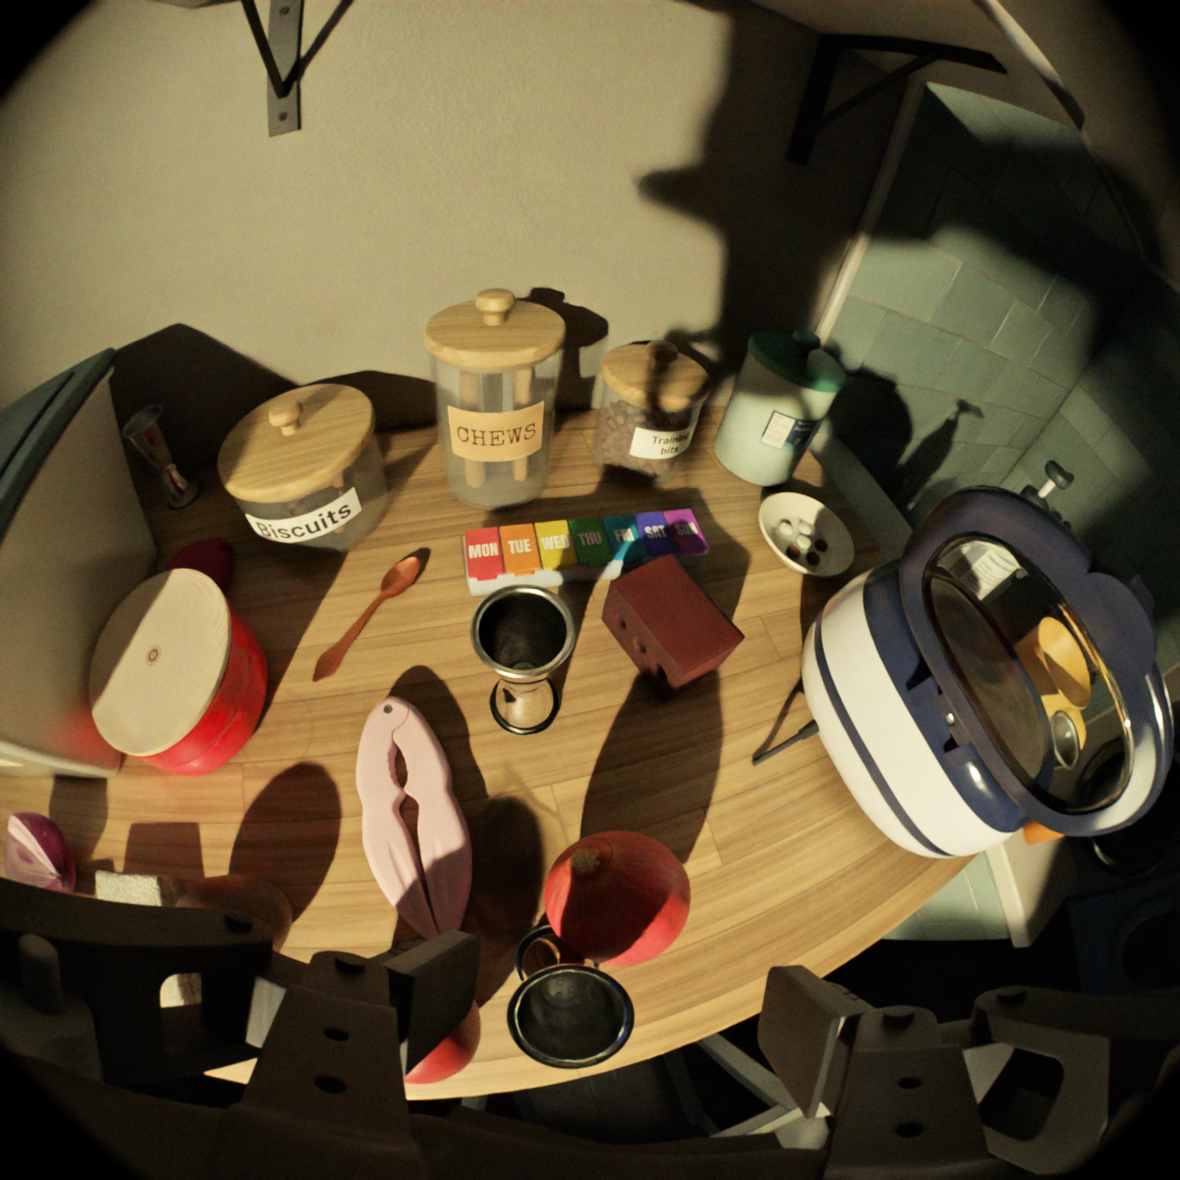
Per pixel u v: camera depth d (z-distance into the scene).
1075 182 0.226
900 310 0.431
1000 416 0.677
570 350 0.410
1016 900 0.236
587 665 0.300
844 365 0.495
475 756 0.253
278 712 0.242
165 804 0.183
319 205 0.224
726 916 0.211
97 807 0.158
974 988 0.688
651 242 0.334
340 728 0.246
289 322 0.291
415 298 0.320
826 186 0.300
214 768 0.202
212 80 0.096
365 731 0.234
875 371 0.514
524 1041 0.099
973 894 0.290
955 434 0.689
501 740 0.261
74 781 0.158
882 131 0.242
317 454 0.264
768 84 0.211
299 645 0.272
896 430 0.634
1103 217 0.261
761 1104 0.547
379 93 0.169
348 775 0.230
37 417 0.119
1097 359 0.558
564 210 0.293
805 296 0.410
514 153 0.242
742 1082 0.280
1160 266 0.279
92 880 0.124
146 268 0.184
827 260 0.374
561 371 0.428
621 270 0.352
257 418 0.281
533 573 0.307
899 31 0.101
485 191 0.263
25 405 0.122
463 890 0.193
